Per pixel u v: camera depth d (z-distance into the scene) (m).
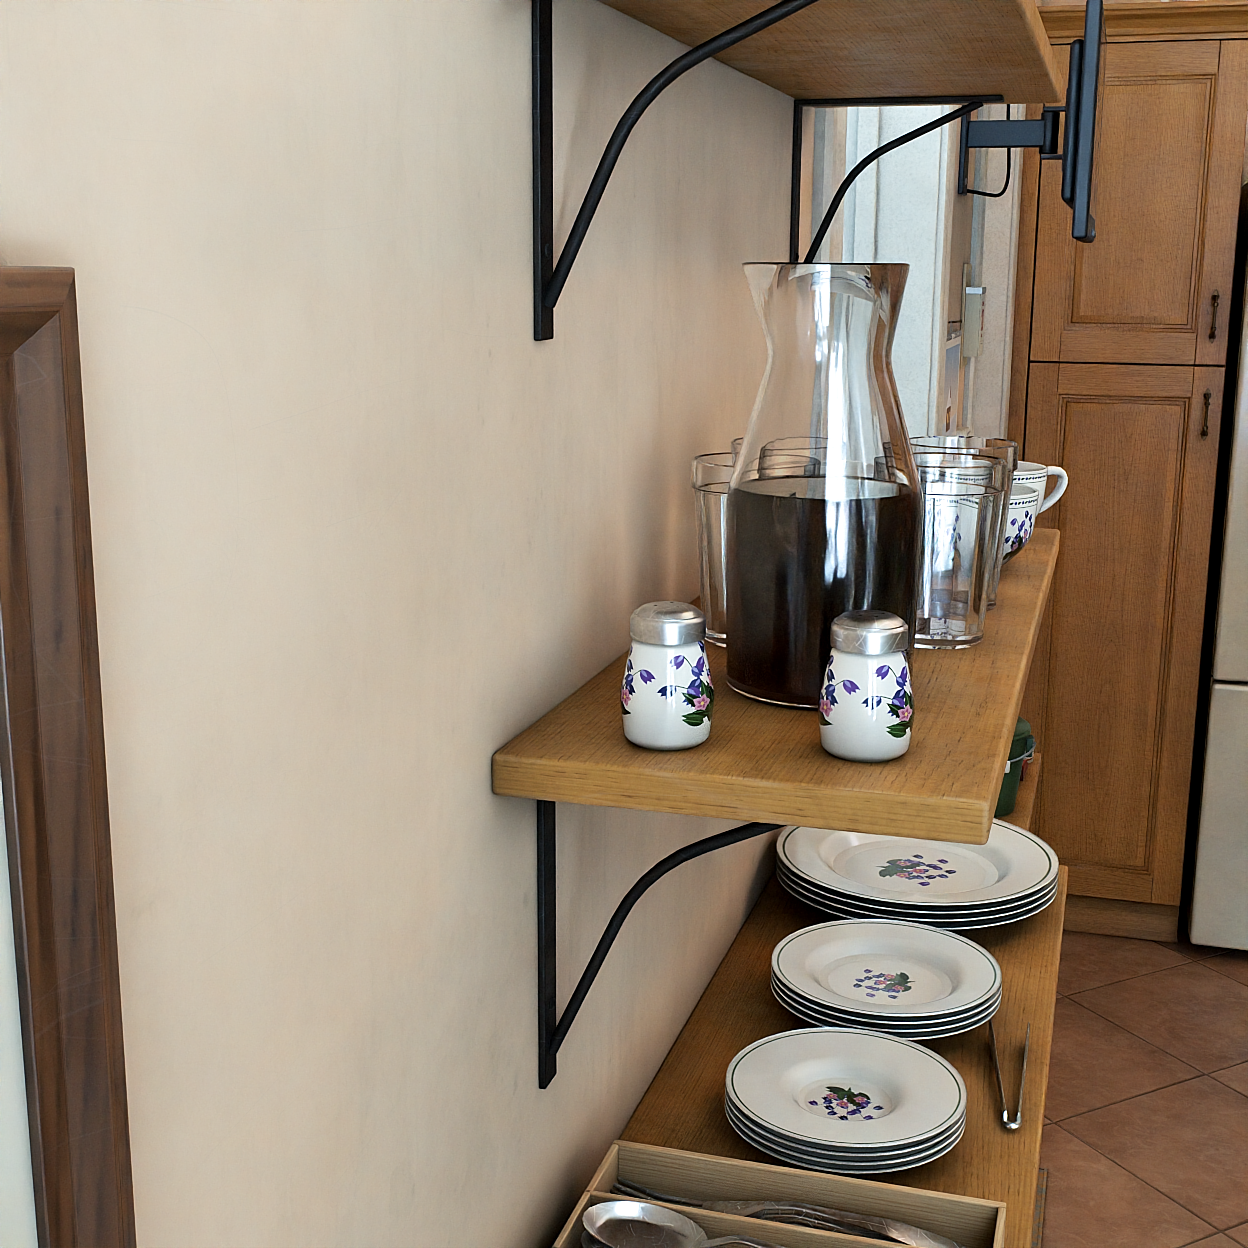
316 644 0.563
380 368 0.596
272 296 0.517
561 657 0.820
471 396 0.682
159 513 0.464
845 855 1.381
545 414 0.772
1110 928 4.120
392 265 0.600
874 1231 0.838
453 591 0.678
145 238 0.448
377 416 0.597
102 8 0.423
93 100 0.422
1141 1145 3.142
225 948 0.517
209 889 0.505
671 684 0.728
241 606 0.512
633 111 0.720
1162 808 3.970
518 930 0.785
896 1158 0.920
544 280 0.746
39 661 0.393
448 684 0.679
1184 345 3.737
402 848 0.645
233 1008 0.525
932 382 2.305
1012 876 1.305
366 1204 0.635
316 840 0.573
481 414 0.694
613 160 0.728
